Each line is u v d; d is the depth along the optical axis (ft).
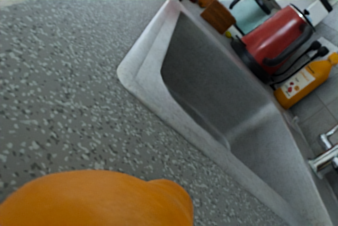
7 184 0.351
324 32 3.331
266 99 2.440
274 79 3.561
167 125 0.779
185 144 0.784
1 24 0.537
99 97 0.631
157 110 0.771
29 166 0.393
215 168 0.823
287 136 2.093
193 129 0.865
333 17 3.387
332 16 3.422
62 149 0.459
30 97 0.478
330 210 1.515
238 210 0.760
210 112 2.528
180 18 2.102
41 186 0.208
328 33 3.244
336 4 3.536
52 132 0.466
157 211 0.208
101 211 0.185
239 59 2.630
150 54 1.008
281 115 2.339
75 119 0.528
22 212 0.185
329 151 1.800
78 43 0.712
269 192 0.994
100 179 0.220
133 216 0.189
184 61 2.316
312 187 1.610
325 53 2.941
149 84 0.843
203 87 2.417
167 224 0.204
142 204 0.204
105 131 0.571
